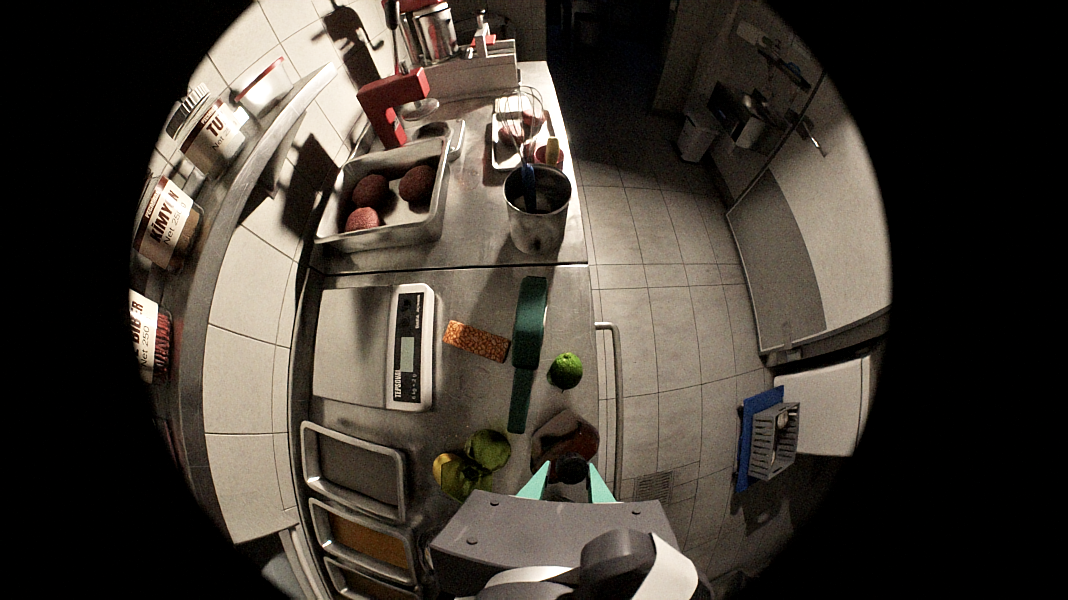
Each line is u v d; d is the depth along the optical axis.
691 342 1.240
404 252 0.548
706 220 1.497
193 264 0.107
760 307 1.144
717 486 0.888
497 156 0.623
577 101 2.052
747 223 1.230
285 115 0.183
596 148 1.790
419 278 0.522
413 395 0.400
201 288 0.110
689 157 1.621
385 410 0.433
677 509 0.891
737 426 1.007
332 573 0.220
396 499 0.343
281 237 0.419
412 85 0.449
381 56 0.667
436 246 0.545
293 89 0.208
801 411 0.688
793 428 0.672
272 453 0.302
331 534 0.298
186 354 0.084
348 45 0.468
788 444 0.703
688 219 1.511
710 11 0.711
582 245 0.514
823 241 0.585
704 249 1.424
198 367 0.095
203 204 0.147
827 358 0.750
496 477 0.377
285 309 0.434
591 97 2.074
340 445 0.380
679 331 1.272
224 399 0.226
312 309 0.502
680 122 1.891
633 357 1.258
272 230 0.390
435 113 0.739
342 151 0.603
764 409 0.886
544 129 0.650
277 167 0.320
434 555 0.083
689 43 1.100
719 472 0.923
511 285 0.498
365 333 0.430
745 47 0.663
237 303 0.298
